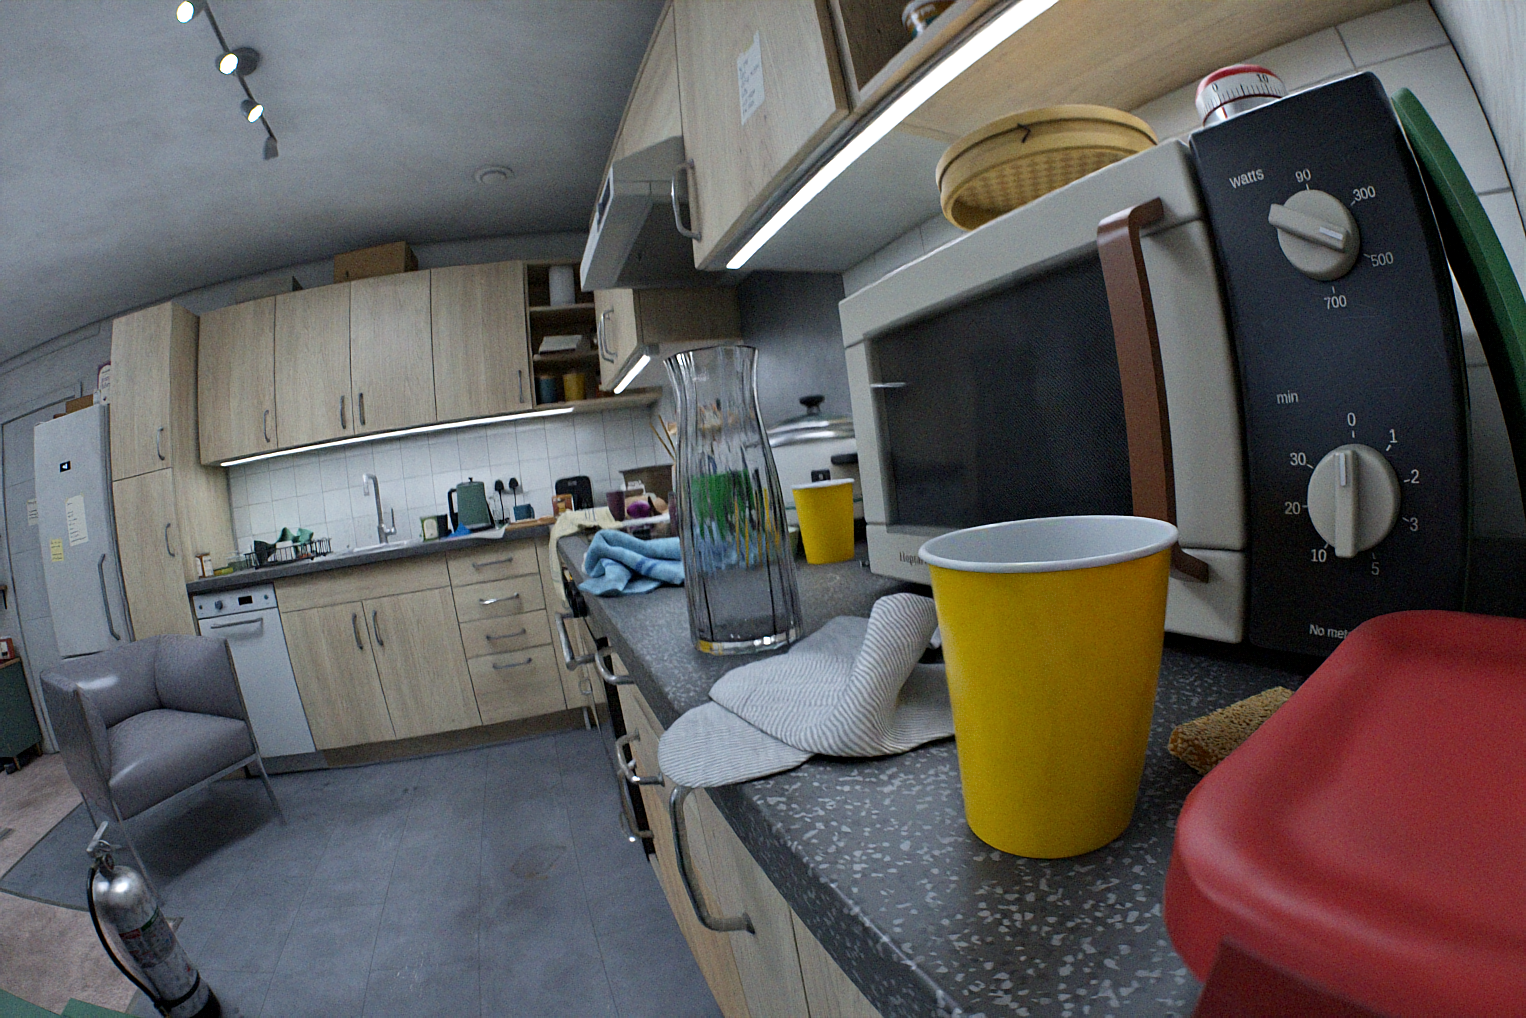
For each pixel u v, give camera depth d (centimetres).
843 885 15.3
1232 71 20.6
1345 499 15.8
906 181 77.5
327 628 192.2
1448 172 8.3
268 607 180.0
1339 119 13.3
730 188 86.9
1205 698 21.6
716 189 92.4
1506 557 22.3
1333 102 13.2
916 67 48.9
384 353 220.6
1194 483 24.4
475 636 219.7
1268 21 31.2
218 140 109.7
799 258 108.7
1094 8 36.7
